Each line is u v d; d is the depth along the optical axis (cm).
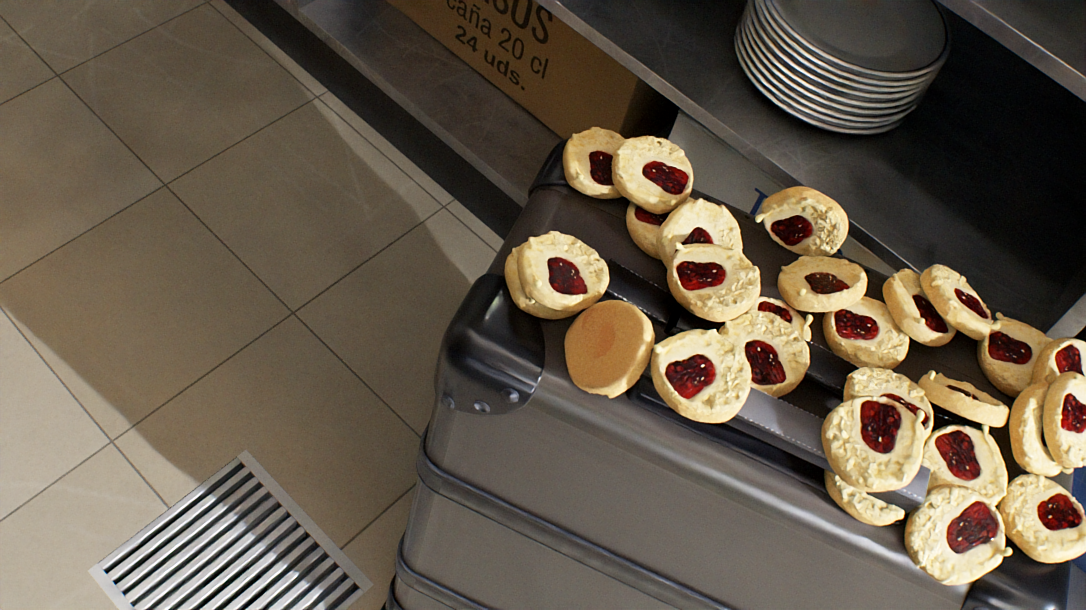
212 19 150.0
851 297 60.7
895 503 54.4
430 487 70.5
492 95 129.6
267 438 111.4
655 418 57.3
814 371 58.8
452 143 125.0
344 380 117.4
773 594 62.3
